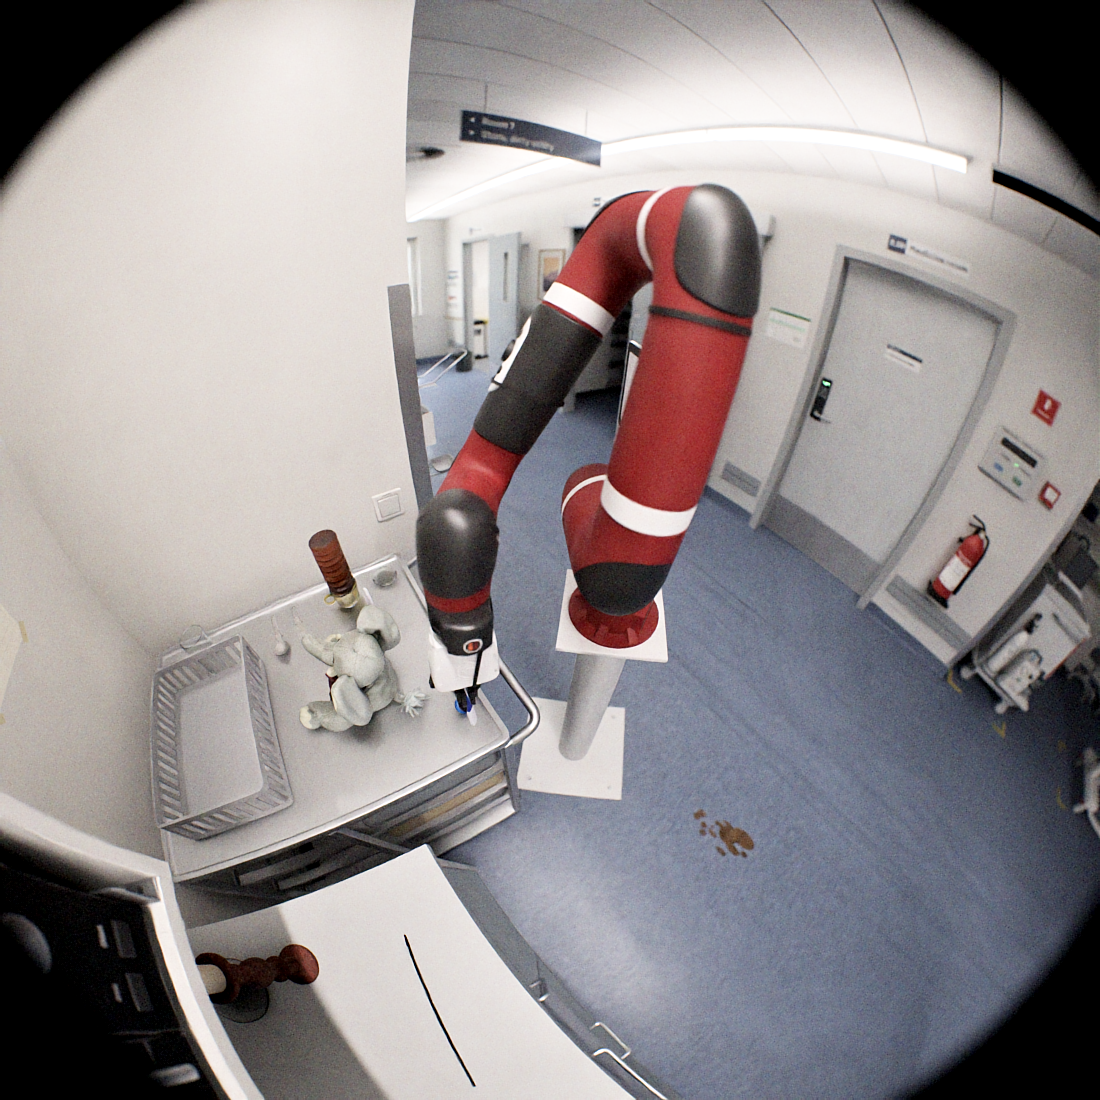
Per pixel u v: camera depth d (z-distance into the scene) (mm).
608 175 2193
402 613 842
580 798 1317
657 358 282
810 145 845
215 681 630
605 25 399
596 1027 516
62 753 239
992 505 1152
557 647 774
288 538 827
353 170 429
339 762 565
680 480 338
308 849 1003
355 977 296
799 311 1761
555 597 2135
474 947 373
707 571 2345
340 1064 156
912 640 1791
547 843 1173
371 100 334
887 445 1719
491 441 463
